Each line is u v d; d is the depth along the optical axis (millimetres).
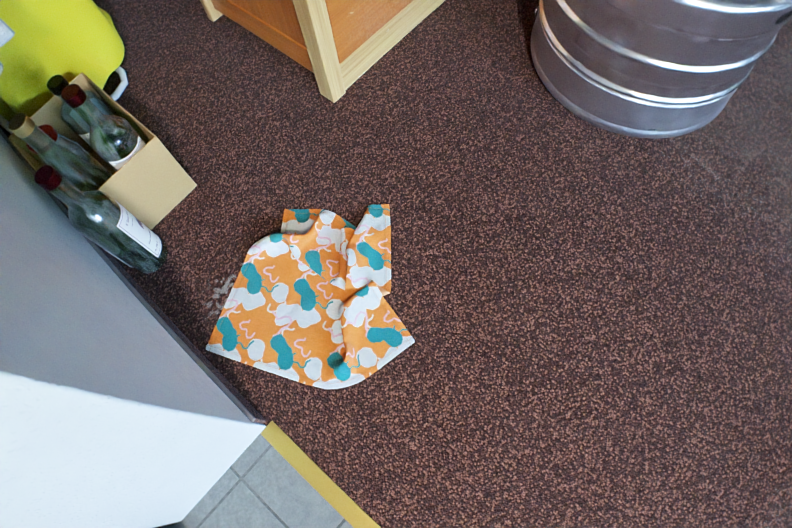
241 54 1103
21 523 377
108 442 421
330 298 855
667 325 801
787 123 946
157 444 504
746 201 881
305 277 873
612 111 898
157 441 500
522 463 732
